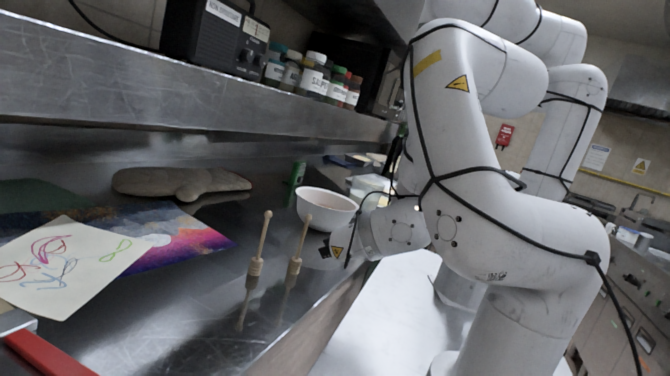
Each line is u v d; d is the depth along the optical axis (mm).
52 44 377
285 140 1094
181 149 1092
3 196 561
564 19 612
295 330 487
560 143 551
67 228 540
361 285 960
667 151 4293
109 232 565
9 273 415
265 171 1274
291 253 687
